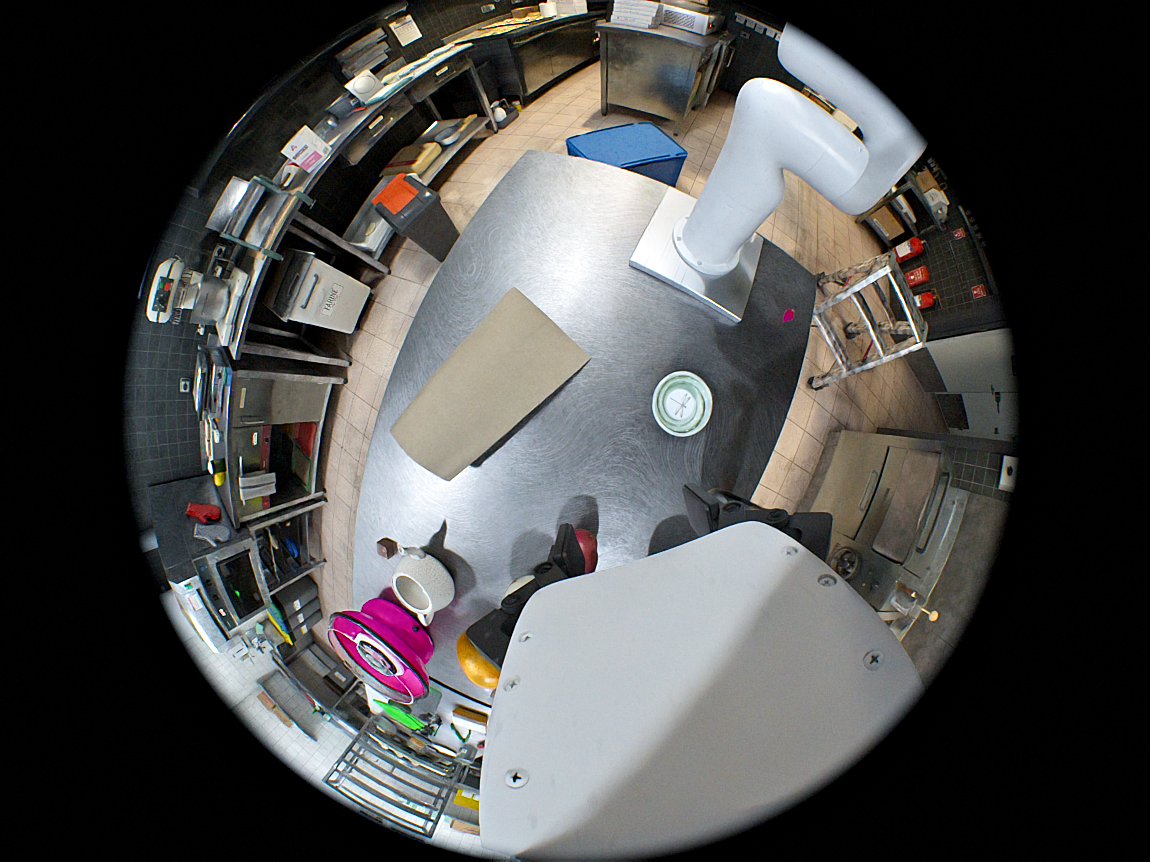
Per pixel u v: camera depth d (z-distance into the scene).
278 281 0.772
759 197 0.174
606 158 0.914
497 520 0.413
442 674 0.453
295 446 1.289
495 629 0.082
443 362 0.377
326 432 1.445
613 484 0.396
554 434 0.400
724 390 0.377
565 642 0.053
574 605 0.069
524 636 0.061
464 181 1.292
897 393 1.078
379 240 1.124
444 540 0.423
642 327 0.383
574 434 0.397
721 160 0.170
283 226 0.472
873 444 0.757
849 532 0.714
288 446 1.306
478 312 0.401
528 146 1.247
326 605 1.589
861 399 1.136
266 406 0.799
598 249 0.382
